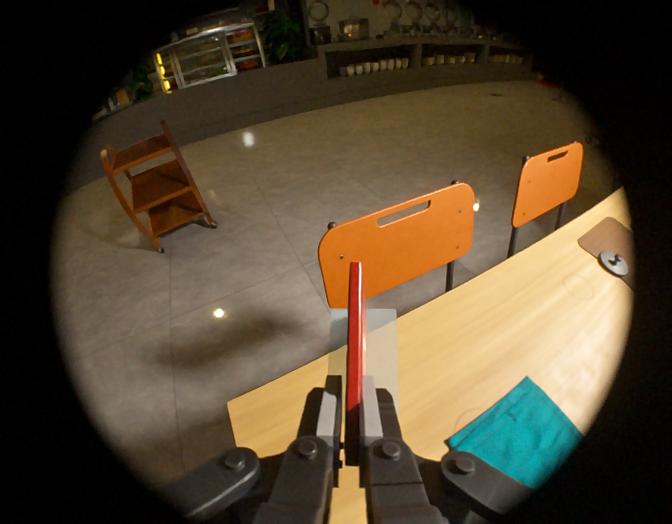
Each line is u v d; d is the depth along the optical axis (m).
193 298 1.437
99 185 2.974
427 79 4.507
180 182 1.566
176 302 1.426
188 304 1.409
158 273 1.616
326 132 3.188
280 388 0.318
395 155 2.522
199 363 1.152
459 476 0.055
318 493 0.053
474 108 3.593
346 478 0.245
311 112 3.969
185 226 1.975
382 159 2.479
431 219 0.510
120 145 3.074
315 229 1.784
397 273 0.543
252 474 0.057
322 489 0.054
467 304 0.380
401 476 0.057
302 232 1.774
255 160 2.761
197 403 1.021
